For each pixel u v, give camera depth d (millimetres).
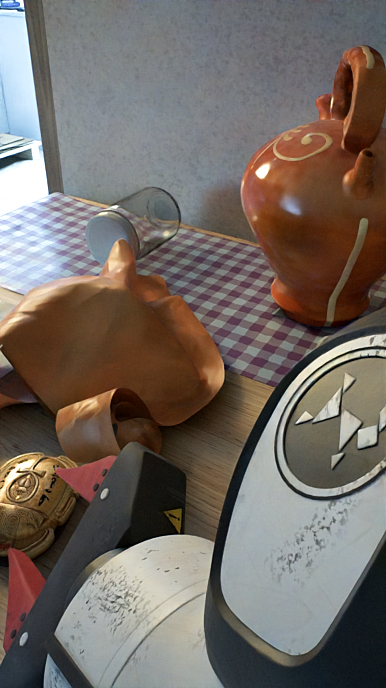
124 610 171
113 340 500
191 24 729
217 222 858
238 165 793
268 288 697
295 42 675
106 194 944
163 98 801
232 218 841
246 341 600
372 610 93
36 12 839
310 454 121
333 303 600
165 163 854
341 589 98
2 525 377
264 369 561
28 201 2984
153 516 255
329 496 110
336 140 520
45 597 262
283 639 104
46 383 492
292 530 113
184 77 769
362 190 489
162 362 507
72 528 403
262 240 576
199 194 850
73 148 931
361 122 478
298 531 112
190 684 138
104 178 929
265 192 532
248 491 130
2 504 387
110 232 692
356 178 483
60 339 506
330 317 608
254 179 548
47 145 957
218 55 730
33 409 506
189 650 147
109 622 170
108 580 188
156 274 721
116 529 247
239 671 113
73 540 272
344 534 103
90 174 940
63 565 266
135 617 165
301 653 99
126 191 919
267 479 127
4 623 345
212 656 126
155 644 153
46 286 533
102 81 839
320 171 505
